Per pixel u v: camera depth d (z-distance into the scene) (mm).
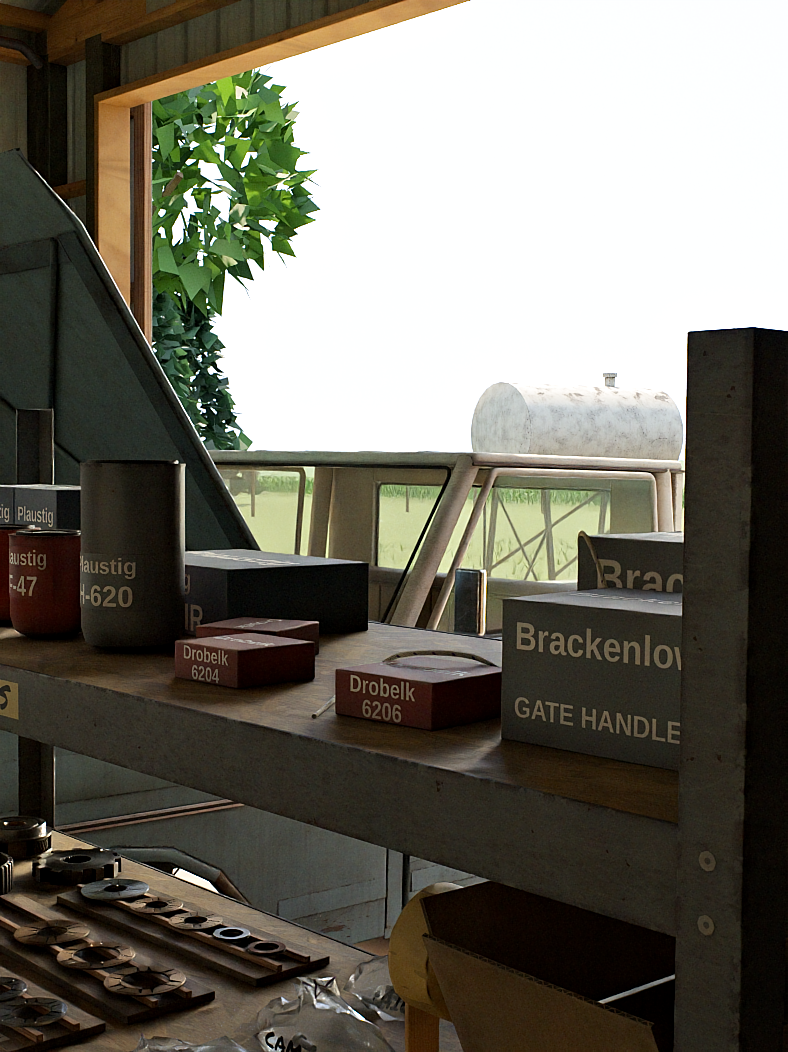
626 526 4997
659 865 717
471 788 812
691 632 695
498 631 5164
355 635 1443
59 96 6709
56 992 1452
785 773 698
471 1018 906
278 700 1061
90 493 1290
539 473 4355
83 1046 1321
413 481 5787
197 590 1420
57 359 3950
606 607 867
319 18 5385
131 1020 1373
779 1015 704
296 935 1630
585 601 901
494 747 897
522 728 910
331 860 3785
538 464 4370
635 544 1054
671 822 713
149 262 6473
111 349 3729
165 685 1124
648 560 1045
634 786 794
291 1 5511
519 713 911
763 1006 694
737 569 675
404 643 1386
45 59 6683
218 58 5626
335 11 5316
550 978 1007
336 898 3799
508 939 998
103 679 1152
